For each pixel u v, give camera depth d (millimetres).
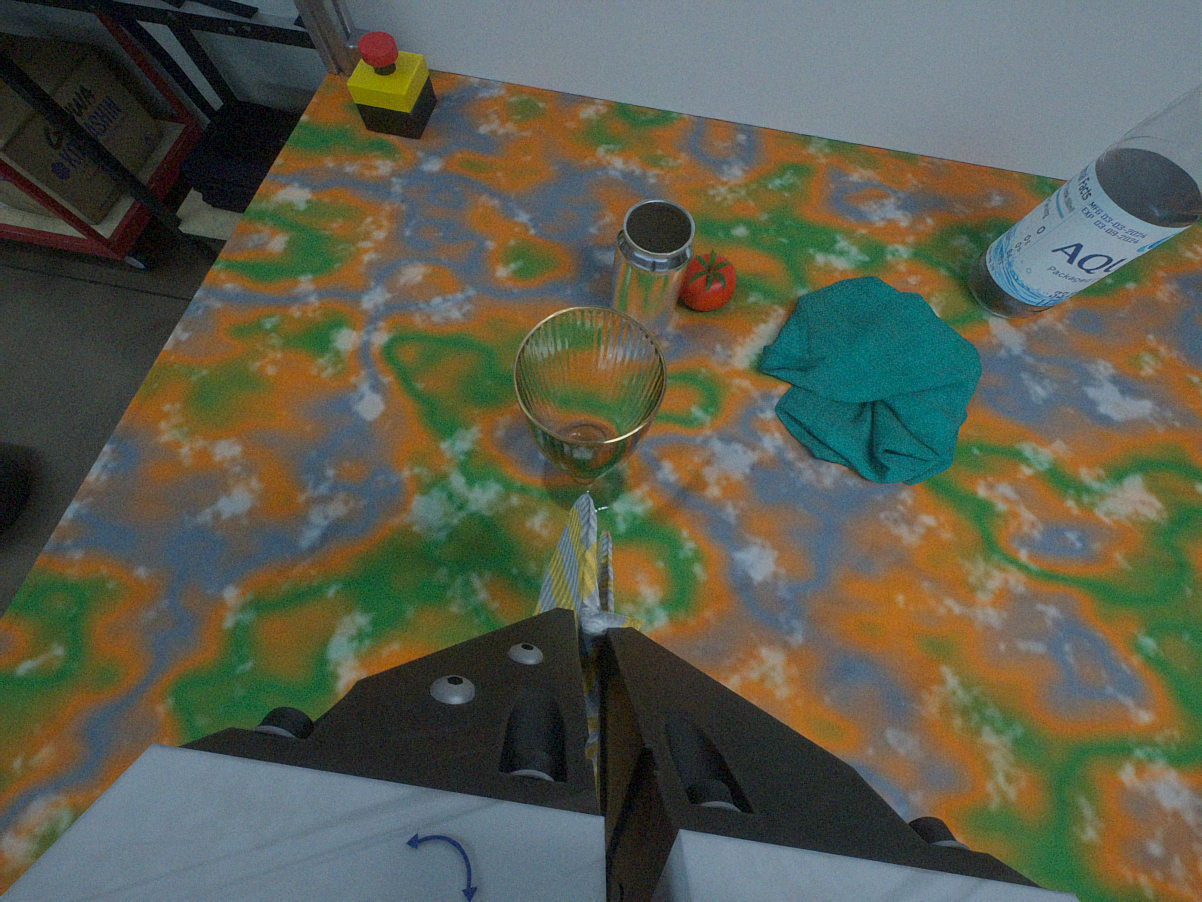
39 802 327
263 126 1269
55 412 1338
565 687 70
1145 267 509
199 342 451
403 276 482
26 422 1326
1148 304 492
